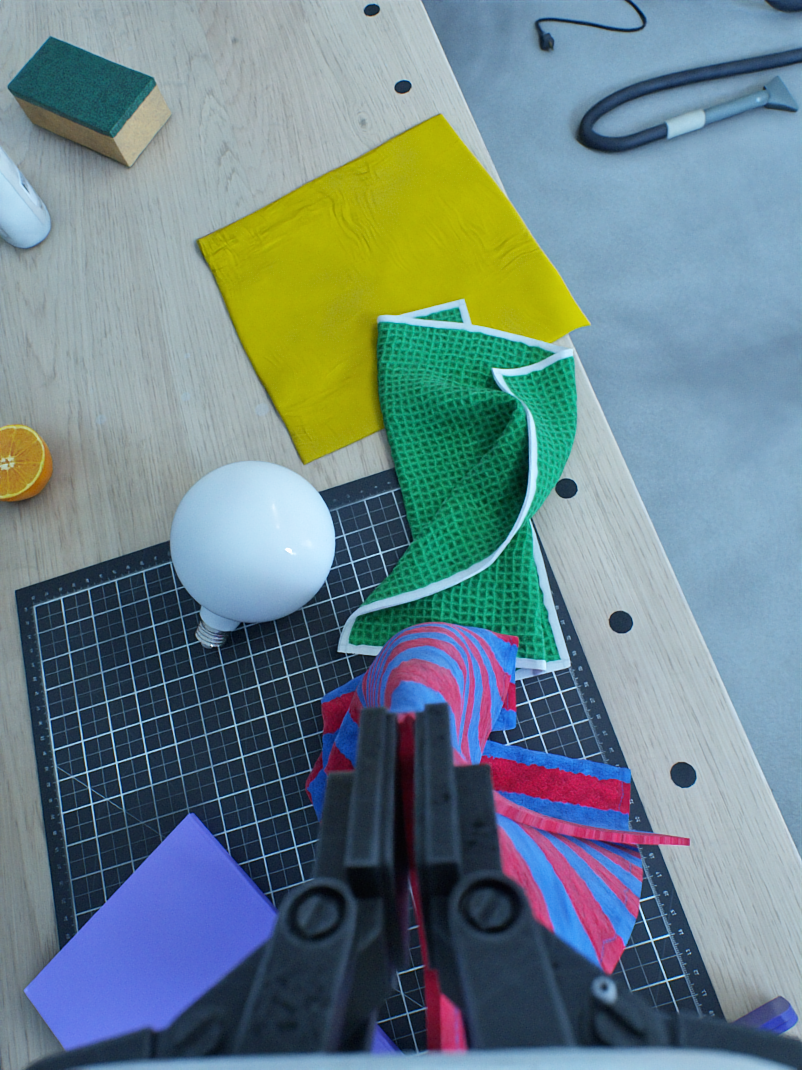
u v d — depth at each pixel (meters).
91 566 0.637
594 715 0.548
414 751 0.141
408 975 0.513
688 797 0.526
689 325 1.605
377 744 0.135
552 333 0.650
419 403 0.624
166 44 0.820
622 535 0.589
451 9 1.971
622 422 1.558
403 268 0.691
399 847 0.129
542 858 0.215
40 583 0.639
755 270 1.625
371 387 0.657
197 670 0.597
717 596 1.426
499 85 1.872
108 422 0.682
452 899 0.107
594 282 1.667
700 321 1.605
